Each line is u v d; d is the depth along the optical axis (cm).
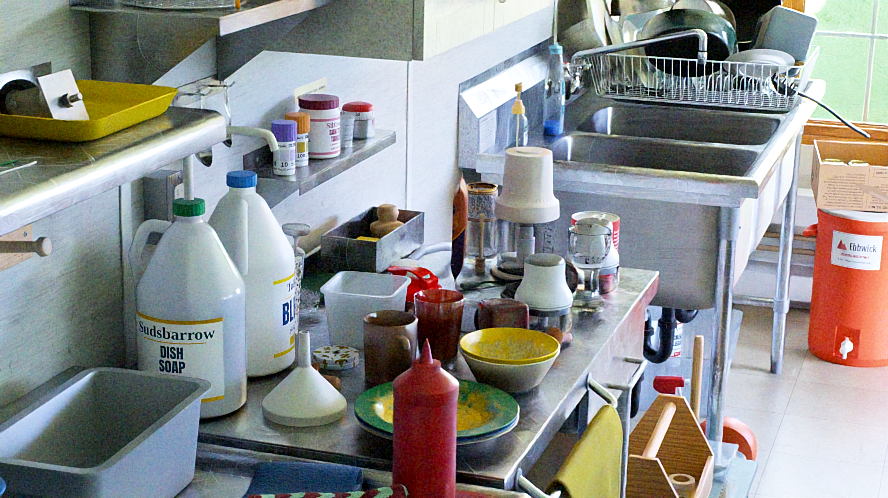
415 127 351.9
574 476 222.6
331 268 294.6
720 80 458.8
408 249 305.8
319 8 256.5
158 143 188.8
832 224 514.2
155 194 237.4
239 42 254.0
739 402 488.7
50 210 167.4
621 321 273.2
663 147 414.5
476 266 299.5
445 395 193.1
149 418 212.9
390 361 240.1
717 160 410.9
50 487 183.8
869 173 511.6
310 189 271.4
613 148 418.7
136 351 241.2
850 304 516.1
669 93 502.9
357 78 315.7
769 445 456.7
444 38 262.1
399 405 194.3
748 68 458.3
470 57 384.7
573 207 383.0
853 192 514.0
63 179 170.0
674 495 318.9
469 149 381.2
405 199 350.6
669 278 379.9
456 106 378.3
